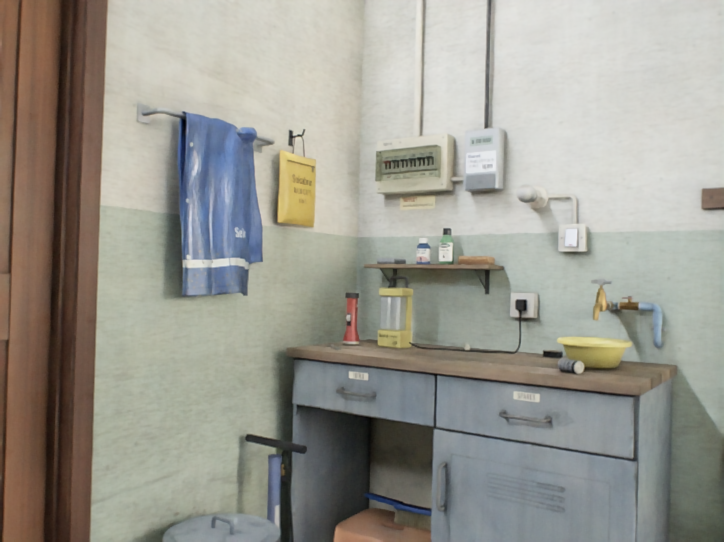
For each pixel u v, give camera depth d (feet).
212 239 6.000
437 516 5.952
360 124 8.489
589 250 6.785
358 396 6.489
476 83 7.573
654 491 5.610
